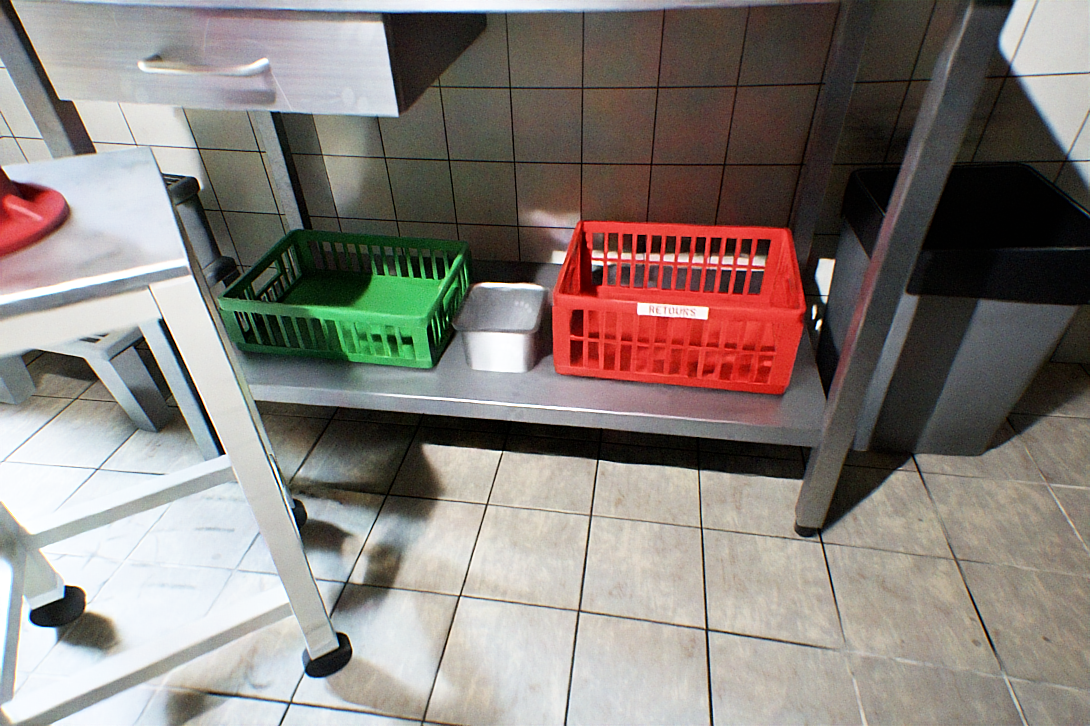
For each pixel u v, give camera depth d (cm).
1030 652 105.2
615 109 139.9
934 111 77.4
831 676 102.5
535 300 130.6
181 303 64.2
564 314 114.0
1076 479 131.3
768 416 111.9
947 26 123.5
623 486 133.1
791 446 140.3
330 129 153.1
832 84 124.3
